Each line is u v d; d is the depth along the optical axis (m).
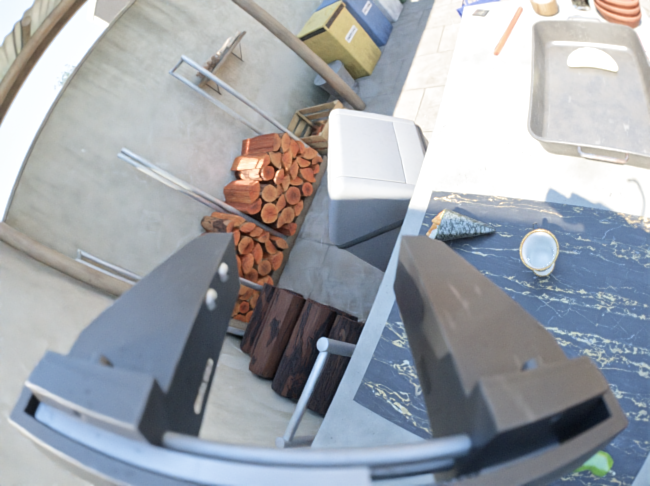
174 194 1.990
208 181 2.147
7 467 0.148
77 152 1.472
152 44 1.639
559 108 0.457
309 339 1.197
